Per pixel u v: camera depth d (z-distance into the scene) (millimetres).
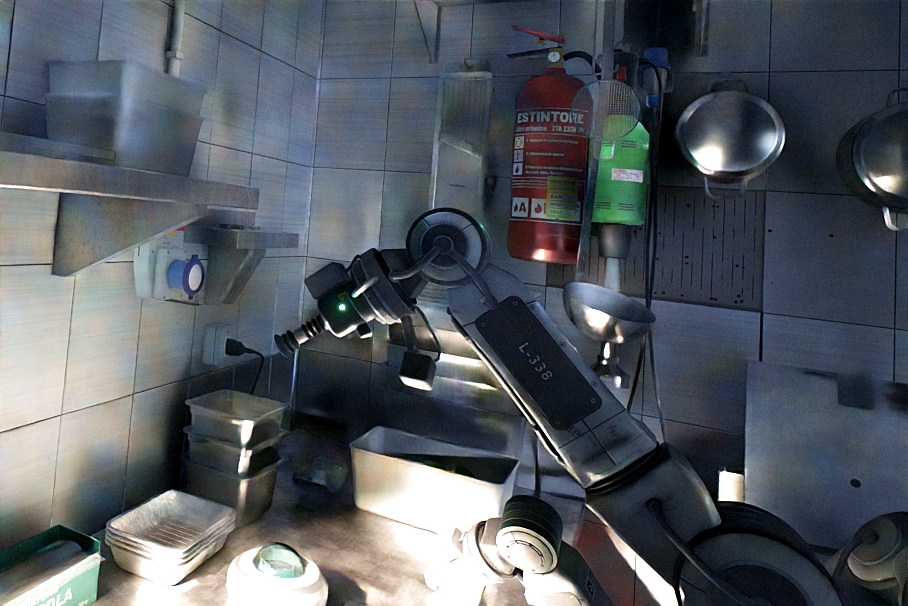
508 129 1820
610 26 1448
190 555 1126
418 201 1916
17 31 1115
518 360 597
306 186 2069
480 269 620
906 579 738
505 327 604
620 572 1599
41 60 1160
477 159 1816
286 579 1035
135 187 878
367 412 1926
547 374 586
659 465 540
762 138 1464
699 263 1591
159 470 1487
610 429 562
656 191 1493
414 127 1943
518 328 600
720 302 1564
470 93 1846
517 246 1629
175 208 1083
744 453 1458
